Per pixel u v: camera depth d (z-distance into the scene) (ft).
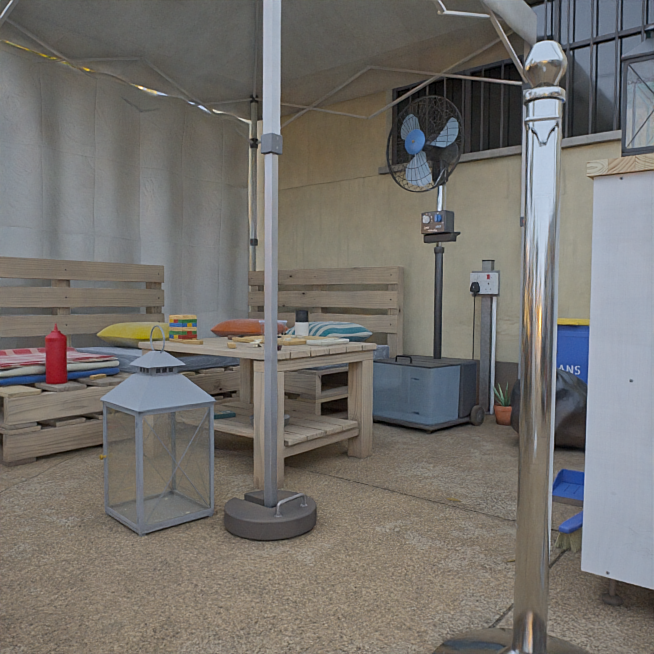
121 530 5.037
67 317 9.775
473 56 10.358
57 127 10.192
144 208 11.604
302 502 5.182
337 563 4.447
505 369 10.380
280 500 5.320
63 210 10.405
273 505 5.189
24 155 9.659
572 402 7.636
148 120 11.538
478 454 7.628
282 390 6.179
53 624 3.562
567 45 9.676
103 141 10.727
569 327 8.654
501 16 8.517
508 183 10.261
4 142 9.451
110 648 3.326
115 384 7.908
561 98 2.735
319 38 11.473
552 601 3.889
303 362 6.428
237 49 12.180
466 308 10.841
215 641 3.411
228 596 3.935
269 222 5.047
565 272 9.718
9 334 9.049
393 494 6.041
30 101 9.633
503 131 10.594
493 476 6.676
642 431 3.591
